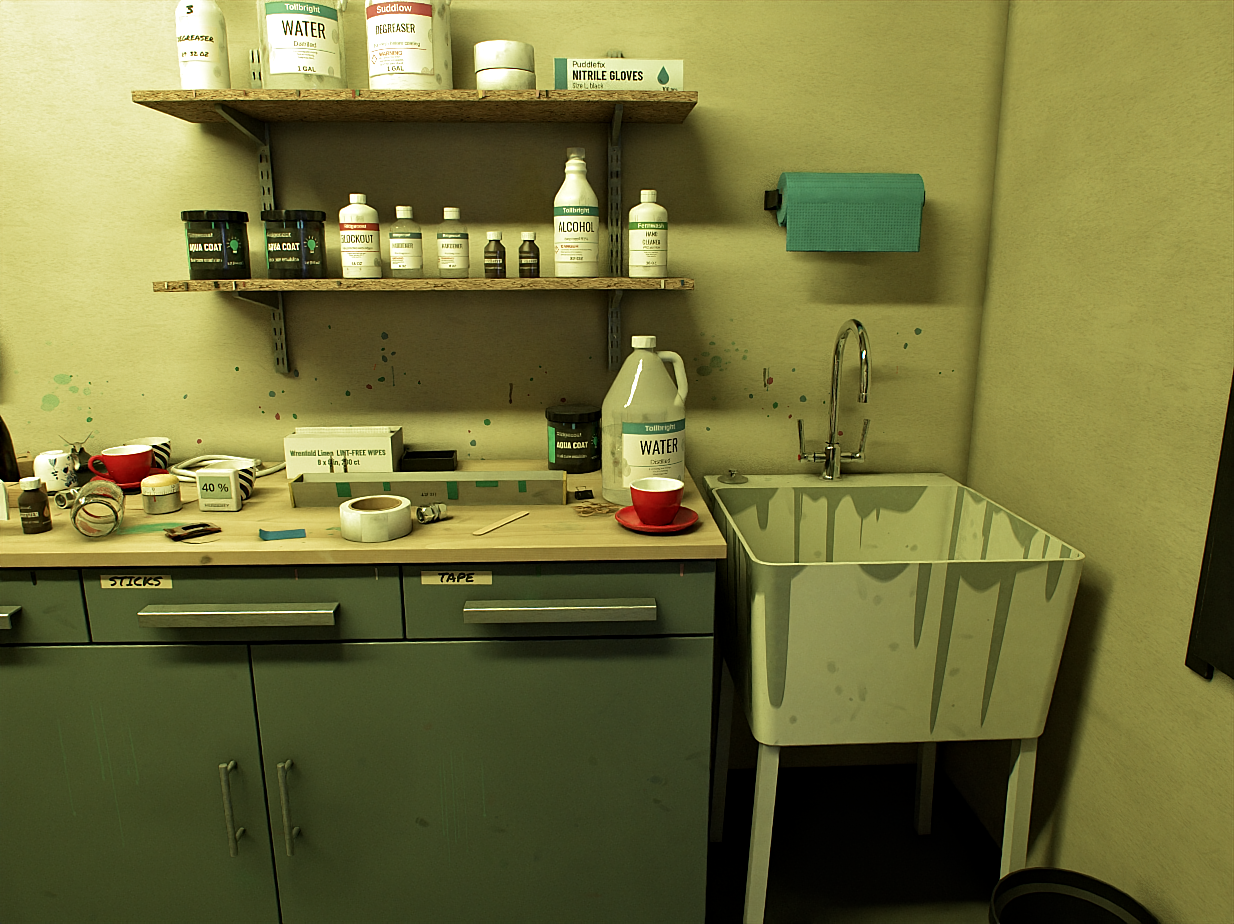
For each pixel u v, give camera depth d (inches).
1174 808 50.02
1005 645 55.78
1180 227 49.16
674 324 73.24
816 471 76.78
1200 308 47.66
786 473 76.70
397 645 53.64
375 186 69.63
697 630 54.27
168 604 52.39
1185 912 48.98
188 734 54.45
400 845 56.95
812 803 84.39
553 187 70.25
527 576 52.95
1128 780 54.39
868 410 75.69
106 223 69.35
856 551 73.32
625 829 57.39
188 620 51.28
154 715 54.05
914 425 76.19
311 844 56.66
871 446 76.46
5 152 67.75
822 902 71.09
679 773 56.58
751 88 69.12
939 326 74.24
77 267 70.04
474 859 57.44
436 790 56.11
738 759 83.15
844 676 55.91
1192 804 48.50
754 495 72.09
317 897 57.63
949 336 74.48
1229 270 45.41
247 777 55.33
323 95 58.52
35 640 52.57
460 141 69.11
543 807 56.73
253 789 55.55
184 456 74.04
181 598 52.34
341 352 72.58
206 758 54.90
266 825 56.20
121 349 71.72
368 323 72.13
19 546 51.79
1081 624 59.65
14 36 65.82
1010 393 69.42
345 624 53.17
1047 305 63.67
